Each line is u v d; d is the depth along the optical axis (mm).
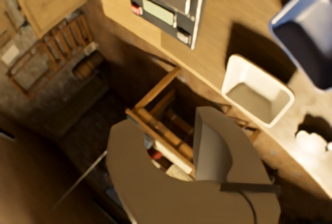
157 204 84
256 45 188
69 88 4187
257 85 230
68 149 5037
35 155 2978
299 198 2184
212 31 220
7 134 2259
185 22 217
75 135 5196
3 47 2062
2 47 2007
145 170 101
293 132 234
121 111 5498
